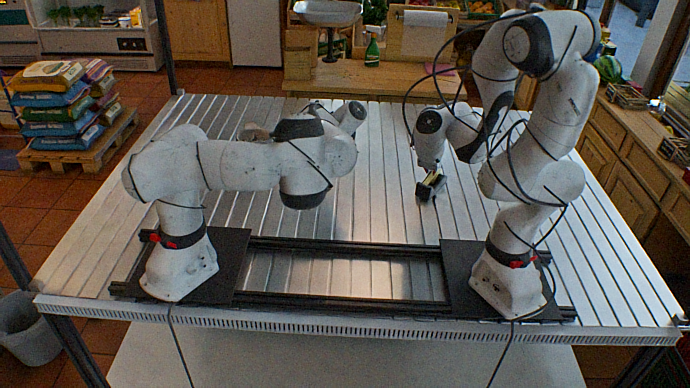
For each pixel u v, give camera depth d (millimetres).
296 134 942
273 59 4586
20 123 3129
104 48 4362
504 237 1104
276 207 1513
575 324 1162
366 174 1687
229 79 4443
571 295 1243
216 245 1306
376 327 1145
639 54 3066
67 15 4355
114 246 1335
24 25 4259
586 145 2758
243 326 1167
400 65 2511
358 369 1717
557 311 1151
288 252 1346
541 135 908
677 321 1152
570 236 1446
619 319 1176
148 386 1618
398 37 2466
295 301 1161
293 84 2249
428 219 1491
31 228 2611
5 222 2643
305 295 1178
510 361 1760
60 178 3032
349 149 1037
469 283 1217
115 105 3421
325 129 1147
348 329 1154
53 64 2856
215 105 2103
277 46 4500
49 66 2827
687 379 1612
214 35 4410
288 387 1646
